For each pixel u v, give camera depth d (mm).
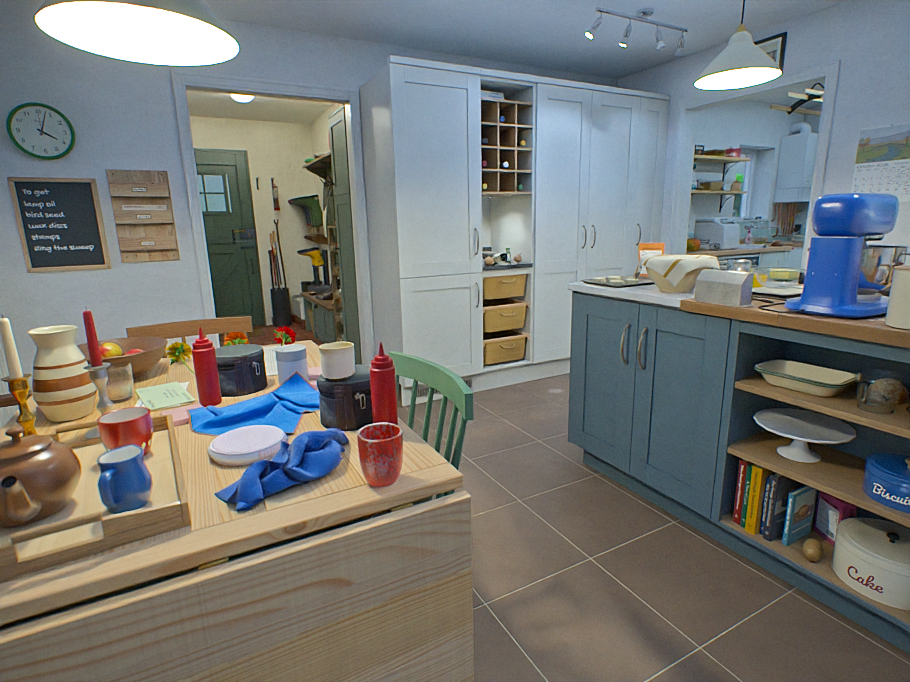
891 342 1269
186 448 1065
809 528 1722
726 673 1351
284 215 6081
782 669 1360
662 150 3988
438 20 3007
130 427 969
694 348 1818
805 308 1471
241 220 5892
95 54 2680
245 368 1380
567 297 3816
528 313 3718
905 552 1431
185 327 1915
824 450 1707
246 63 3018
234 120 5642
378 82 3036
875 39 2758
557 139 3503
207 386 1293
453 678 974
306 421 1197
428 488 898
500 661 1403
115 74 2735
